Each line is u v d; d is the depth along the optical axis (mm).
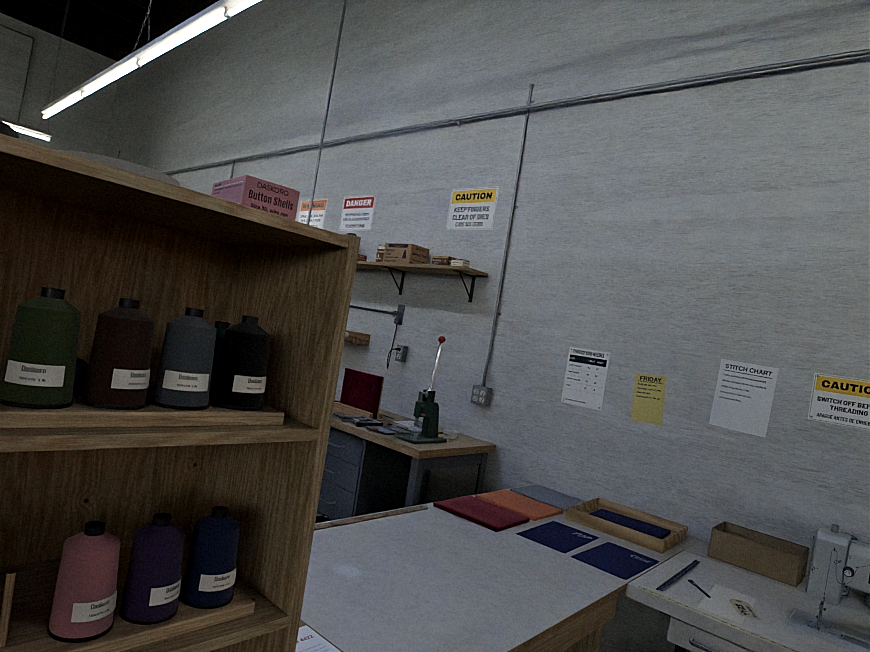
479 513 2161
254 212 684
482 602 1456
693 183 2492
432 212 3538
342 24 4013
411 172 3706
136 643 660
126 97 7671
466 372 3217
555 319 2877
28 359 566
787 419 2152
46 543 825
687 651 1879
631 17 2780
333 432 3026
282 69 4958
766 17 2359
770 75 2326
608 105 2812
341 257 804
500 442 3011
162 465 944
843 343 2059
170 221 812
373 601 1370
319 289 830
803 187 2203
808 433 2101
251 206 746
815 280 2142
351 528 1833
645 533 2214
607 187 2767
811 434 2094
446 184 3486
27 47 7182
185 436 651
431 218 3537
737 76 2414
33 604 709
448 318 3351
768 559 1969
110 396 625
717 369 2341
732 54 2438
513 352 3022
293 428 772
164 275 913
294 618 795
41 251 782
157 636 679
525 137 3129
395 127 3863
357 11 4316
